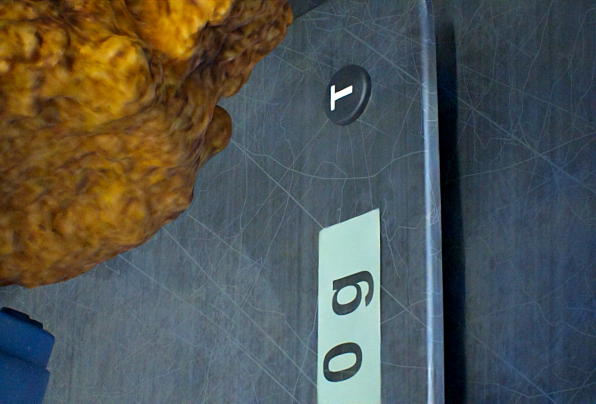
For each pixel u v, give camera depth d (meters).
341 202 0.367
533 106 0.351
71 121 0.103
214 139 0.118
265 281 0.383
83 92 0.100
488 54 0.369
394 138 0.357
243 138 0.410
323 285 0.362
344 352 0.349
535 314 0.331
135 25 0.107
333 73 0.385
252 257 0.391
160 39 0.108
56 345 0.465
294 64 0.400
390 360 0.335
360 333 0.346
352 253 0.357
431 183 0.343
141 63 0.101
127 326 0.433
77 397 0.445
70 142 0.106
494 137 0.359
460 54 0.378
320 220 0.371
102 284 0.452
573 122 0.338
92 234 0.114
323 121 0.382
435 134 0.350
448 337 0.352
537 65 0.353
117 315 0.439
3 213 0.110
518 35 0.362
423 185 0.343
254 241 0.392
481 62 0.370
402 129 0.355
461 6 0.383
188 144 0.110
